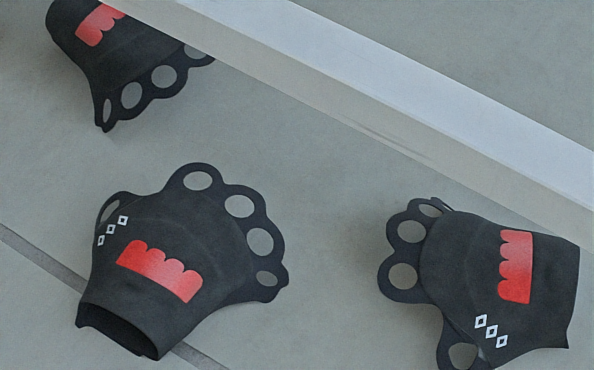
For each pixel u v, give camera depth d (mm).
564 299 664
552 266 673
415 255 685
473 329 659
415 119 527
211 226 687
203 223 688
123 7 605
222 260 676
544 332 668
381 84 538
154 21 597
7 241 726
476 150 518
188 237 679
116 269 663
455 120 526
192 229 683
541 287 667
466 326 659
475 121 527
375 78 540
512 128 525
